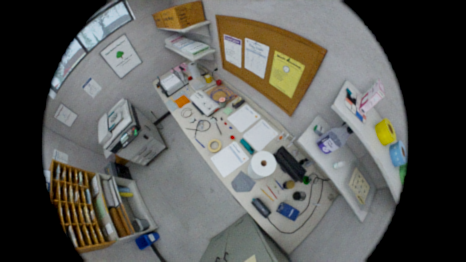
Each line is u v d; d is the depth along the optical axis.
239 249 0.698
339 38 0.245
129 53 1.058
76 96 0.790
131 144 1.439
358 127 0.254
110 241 0.678
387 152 0.196
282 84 0.737
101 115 1.316
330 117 0.569
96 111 1.202
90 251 0.436
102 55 0.783
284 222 0.800
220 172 1.021
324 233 0.579
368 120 0.257
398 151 0.145
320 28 0.282
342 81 0.374
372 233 0.213
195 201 1.761
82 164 1.103
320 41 0.333
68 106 0.739
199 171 1.946
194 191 1.825
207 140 1.149
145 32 0.985
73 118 0.894
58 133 0.724
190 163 2.012
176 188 1.863
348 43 0.226
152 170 2.020
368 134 0.239
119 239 0.786
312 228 0.731
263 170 0.725
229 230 1.391
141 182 1.943
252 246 0.627
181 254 1.403
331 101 0.503
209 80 1.423
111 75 1.077
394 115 0.181
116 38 0.770
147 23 0.898
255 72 0.869
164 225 1.619
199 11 0.657
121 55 0.993
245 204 0.901
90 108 1.086
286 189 0.907
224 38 0.812
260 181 0.960
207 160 1.074
